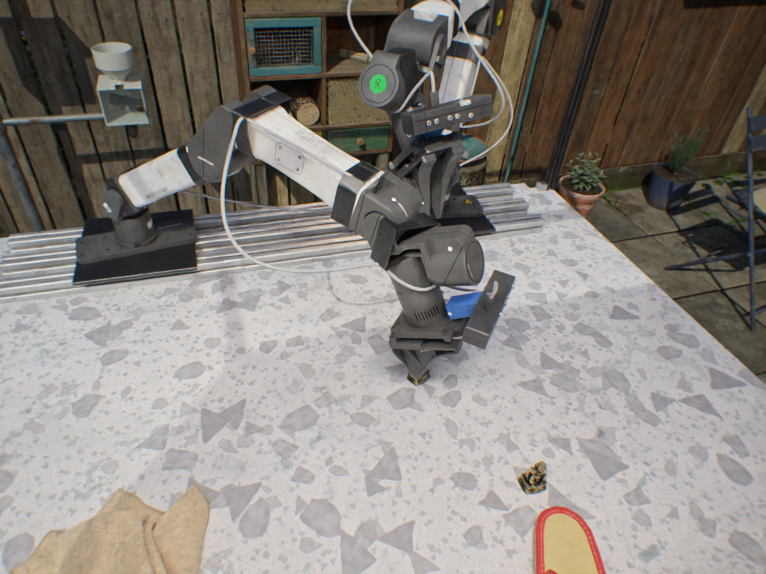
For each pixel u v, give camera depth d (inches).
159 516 24.15
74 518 24.57
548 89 102.62
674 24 102.43
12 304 35.12
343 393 30.80
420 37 29.10
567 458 28.25
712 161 128.97
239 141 26.33
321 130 79.90
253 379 31.27
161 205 93.08
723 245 109.13
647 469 28.01
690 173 117.51
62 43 74.31
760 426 30.55
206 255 38.24
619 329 36.18
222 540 24.10
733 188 128.53
